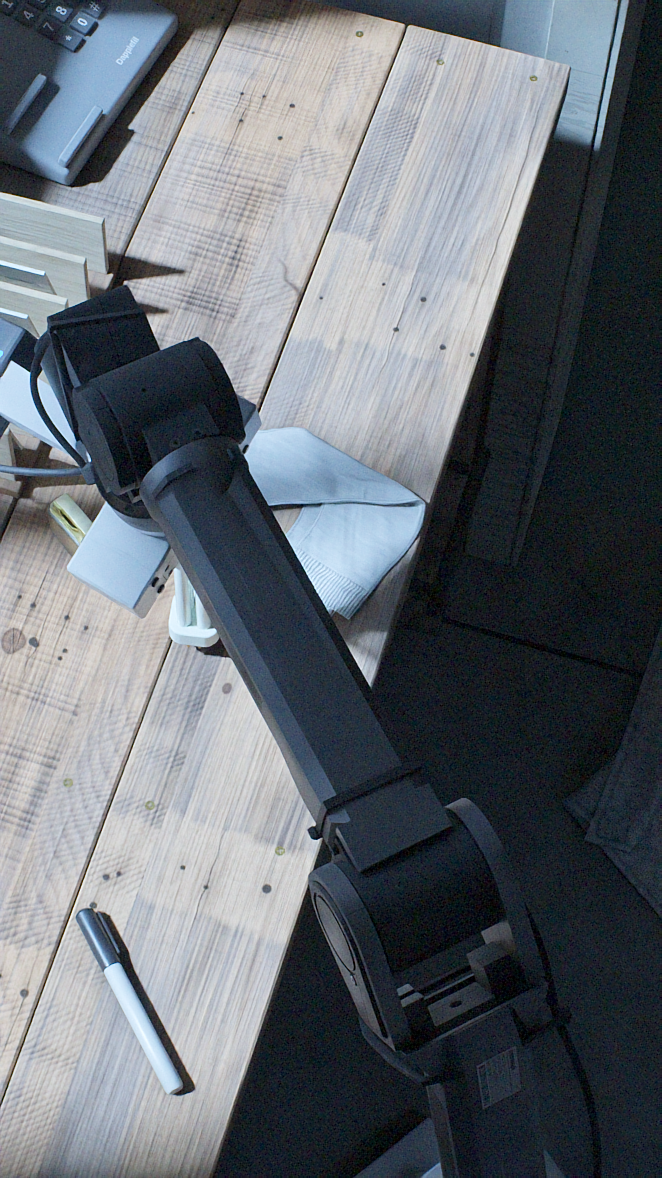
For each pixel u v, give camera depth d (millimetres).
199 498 1069
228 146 1714
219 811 1449
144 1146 1341
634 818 2415
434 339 1633
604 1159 2250
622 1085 2289
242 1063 1369
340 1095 2274
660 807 2437
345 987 2331
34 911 1412
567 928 2371
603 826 2415
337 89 1747
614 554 2593
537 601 2559
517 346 2206
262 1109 2264
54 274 1589
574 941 2364
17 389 1213
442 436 1593
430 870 1000
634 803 2427
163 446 1073
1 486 1549
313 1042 2301
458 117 1737
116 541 1236
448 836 1010
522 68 1765
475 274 1663
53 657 1498
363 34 1777
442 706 2492
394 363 1622
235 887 1425
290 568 1058
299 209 1687
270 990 1393
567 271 2082
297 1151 2244
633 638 2541
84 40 1720
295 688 1032
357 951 992
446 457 1589
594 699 2502
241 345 1625
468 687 2504
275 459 1571
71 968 1394
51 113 1687
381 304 1647
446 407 1605
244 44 1767
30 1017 1379
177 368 1087
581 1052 2305
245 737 1475
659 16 3007
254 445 1577
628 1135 2263
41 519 1549
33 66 1698
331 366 1619
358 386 1611
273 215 1683
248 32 1774
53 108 1689
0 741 1467
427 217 1688
